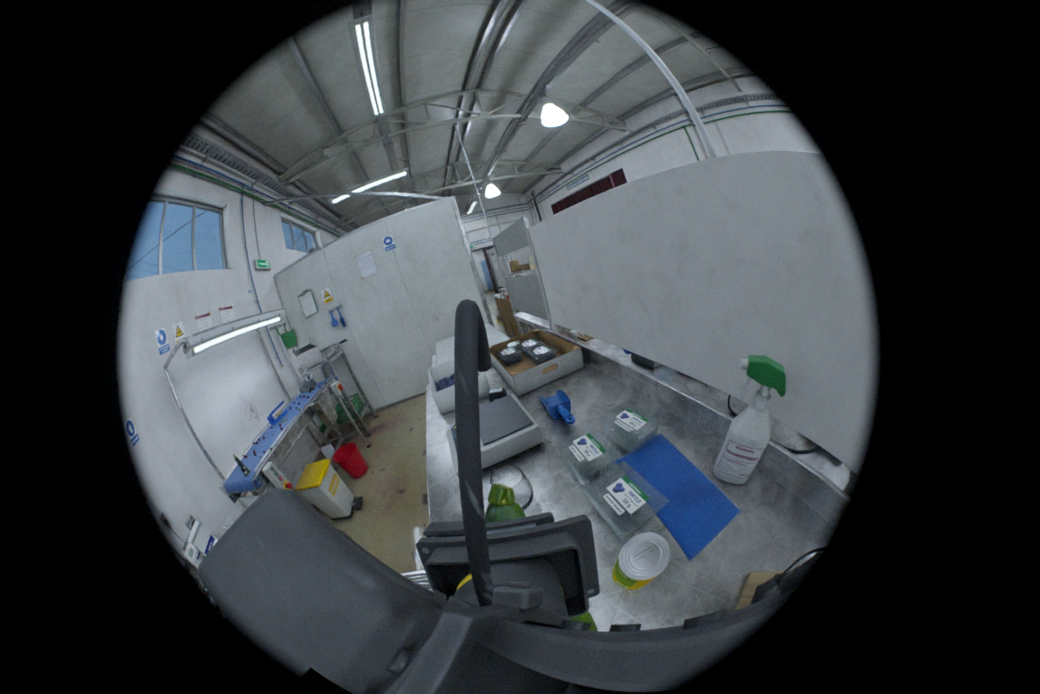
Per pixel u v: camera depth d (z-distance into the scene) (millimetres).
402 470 1786
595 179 5206
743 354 304
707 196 253
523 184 8201
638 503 301
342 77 886
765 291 216
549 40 1011
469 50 1251
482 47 1179
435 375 1132
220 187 683
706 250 320
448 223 2577
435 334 2942
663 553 176
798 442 184
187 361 599
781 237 139
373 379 2869
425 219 2486
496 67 1776
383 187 5061
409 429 2387
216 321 1001
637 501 306
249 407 1279
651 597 160
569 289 937
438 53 1169
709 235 296
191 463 395
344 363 2696
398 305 2709
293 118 1046
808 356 139
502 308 4251
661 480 361
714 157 189
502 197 9108
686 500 291
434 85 1953
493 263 4006
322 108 1256
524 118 2670
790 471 142
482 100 2776
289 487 808
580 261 783
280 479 787
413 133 3249
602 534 314
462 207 8829
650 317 565
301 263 2156
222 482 574
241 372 1281
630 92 1987
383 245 2435
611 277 663
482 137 4337
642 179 378
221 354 1039
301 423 1301
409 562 954
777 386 173
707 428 395
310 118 1290
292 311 2283
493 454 545
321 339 2517
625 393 672
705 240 311
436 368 1124
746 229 207
